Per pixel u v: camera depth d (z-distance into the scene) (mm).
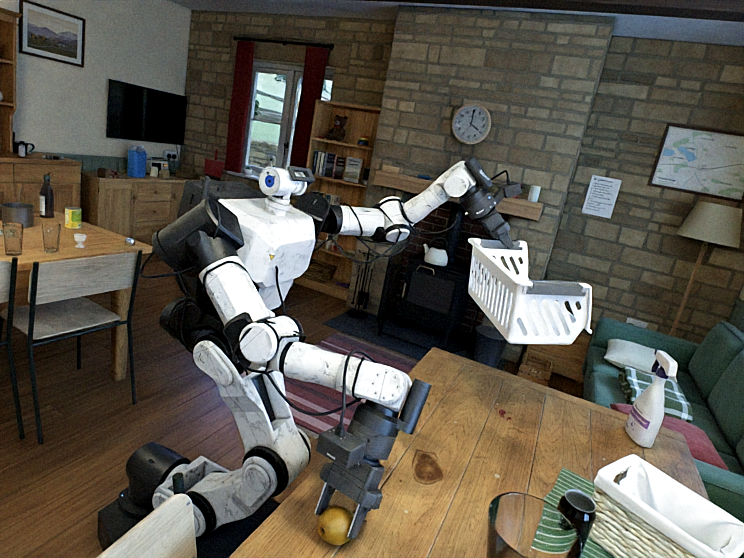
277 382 1259
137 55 4514
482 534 856
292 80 4664
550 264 3728
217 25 4805
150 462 1426
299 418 2361
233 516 1286
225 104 4920
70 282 1816
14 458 1749
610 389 2399
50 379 2285
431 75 3517
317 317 3776
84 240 2063
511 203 3257
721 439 2060
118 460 1849
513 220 3419
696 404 2400
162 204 4780
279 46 4516
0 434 1855
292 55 4467
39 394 2155
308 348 856
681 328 3387
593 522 805
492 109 3359
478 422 1242
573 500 861
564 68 3109
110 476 1760
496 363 3439
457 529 857
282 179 1032
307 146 4442
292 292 4267
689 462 1229
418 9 3477
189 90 5109
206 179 1012
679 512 863
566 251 3661
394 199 1422
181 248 902
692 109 3149
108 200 4217
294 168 1066
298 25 4387
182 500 781
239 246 947
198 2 4561
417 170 3687
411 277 3724
